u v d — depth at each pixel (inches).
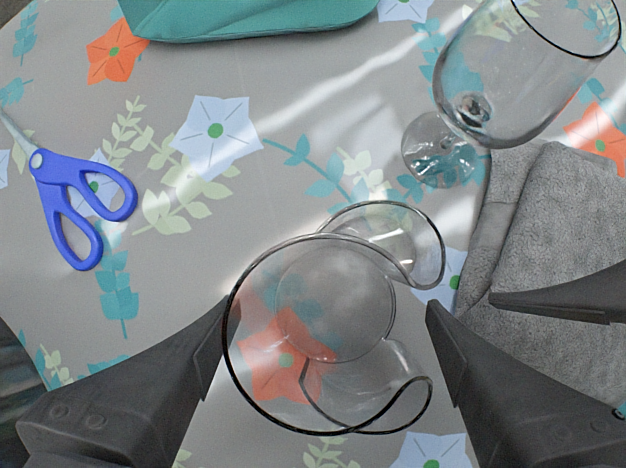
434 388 8.47
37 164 9.11
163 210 9.31
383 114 9.33
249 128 9.45
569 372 7.21
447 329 4.81
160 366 3.67
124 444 2.53
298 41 9.70
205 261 9.10
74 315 9.09
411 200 9.04
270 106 9.50
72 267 9.25
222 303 5.53
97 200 9.14
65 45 10.20
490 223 8.32
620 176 8.84
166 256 9.16
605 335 7.15
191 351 4.12
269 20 8.72
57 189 9.15
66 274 9.24
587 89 9.18
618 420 2.58
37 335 9.07
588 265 7.39
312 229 9.07
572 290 4.50
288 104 9.48
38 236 9.42
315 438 8.44
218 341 4.91
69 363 8.93
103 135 9.67
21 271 9.32
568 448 2.40
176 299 9.02
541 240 7.24
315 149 9.30
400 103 9.35
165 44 9.92
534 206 7.46
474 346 4.24
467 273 8.38
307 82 9.53
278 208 9.17
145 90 9.76
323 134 9.34
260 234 9.11
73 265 8.89
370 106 9.37
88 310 9.09
